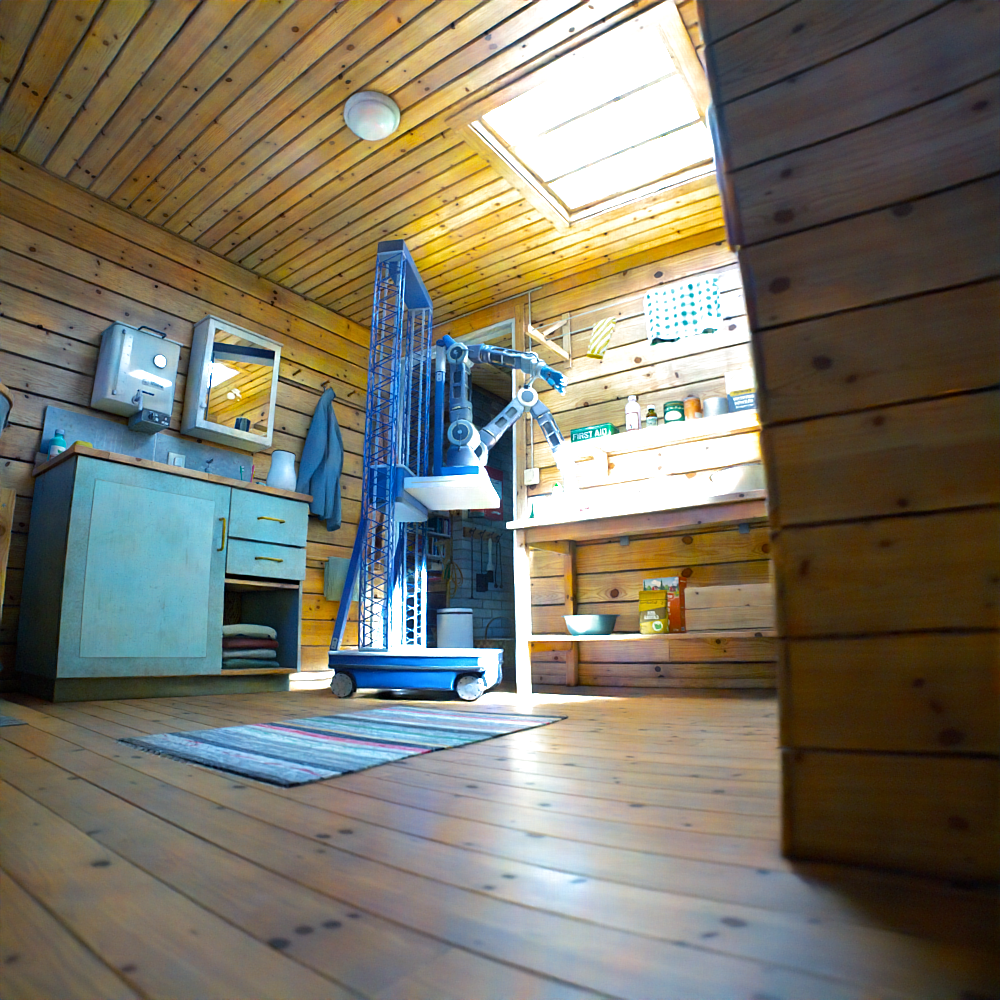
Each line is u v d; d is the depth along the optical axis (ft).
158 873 1.803
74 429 7.391
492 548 16.709
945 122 1.971
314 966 1.320
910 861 1.747
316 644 10.544
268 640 8.199
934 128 1.990
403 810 2.708
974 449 1.816
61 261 7.401
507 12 5.584
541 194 8.475
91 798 2.574
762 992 1.192
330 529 10.916
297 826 2.400
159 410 7.952
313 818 2.525
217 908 1.591
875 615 1.930
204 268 9.287
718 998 1.181
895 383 1.983
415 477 8.080
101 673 6.021
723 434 8.728
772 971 1.270
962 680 1.749
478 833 2.390
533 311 11.021
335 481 10.874
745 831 2.286
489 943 1.462
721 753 3.865
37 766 3.106
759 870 1.877
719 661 8.317
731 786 3.003
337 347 11.654
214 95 6.394
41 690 6.025
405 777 3.375
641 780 3.243
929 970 1.236
